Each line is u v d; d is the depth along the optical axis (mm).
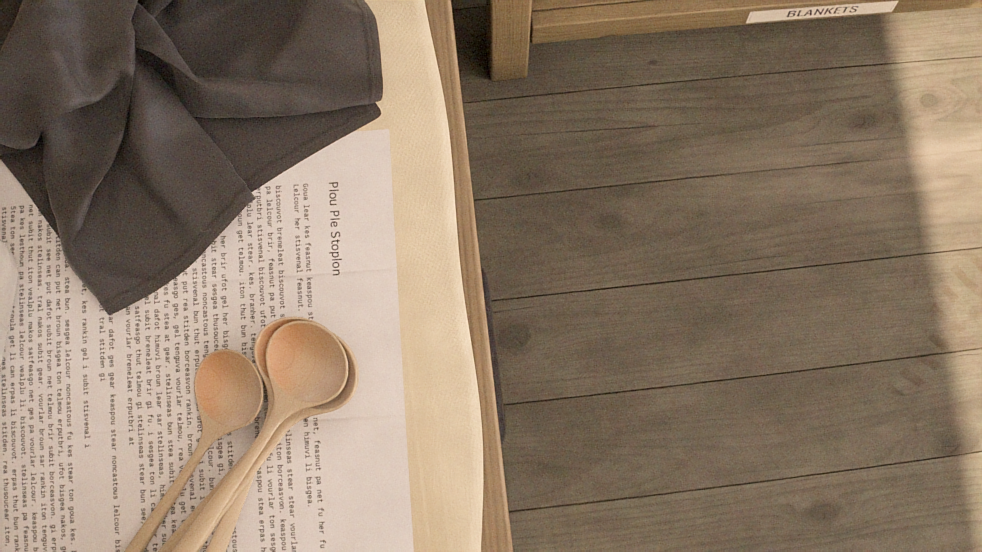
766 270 1668
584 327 1652
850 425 1629
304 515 718
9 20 774
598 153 1696
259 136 759
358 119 762
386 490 721
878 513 1607
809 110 1709
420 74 769
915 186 1690
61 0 723
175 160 743
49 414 728
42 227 750
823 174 1692
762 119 1706
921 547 1599
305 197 753
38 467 722
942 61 1725
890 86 1717
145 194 748
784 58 1723
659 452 1622
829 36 1730
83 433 726
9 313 720
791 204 1684
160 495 720
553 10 1569
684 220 1679
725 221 1679
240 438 726
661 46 1725
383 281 744
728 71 1719
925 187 1690
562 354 1645
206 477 722
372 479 722
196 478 722
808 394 1636
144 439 726
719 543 1600
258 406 707
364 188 755
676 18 1580
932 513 1607
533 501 1610
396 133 762
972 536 1601
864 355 1646
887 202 1686
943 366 1644
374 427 728
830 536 1602
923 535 1602
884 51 1727
